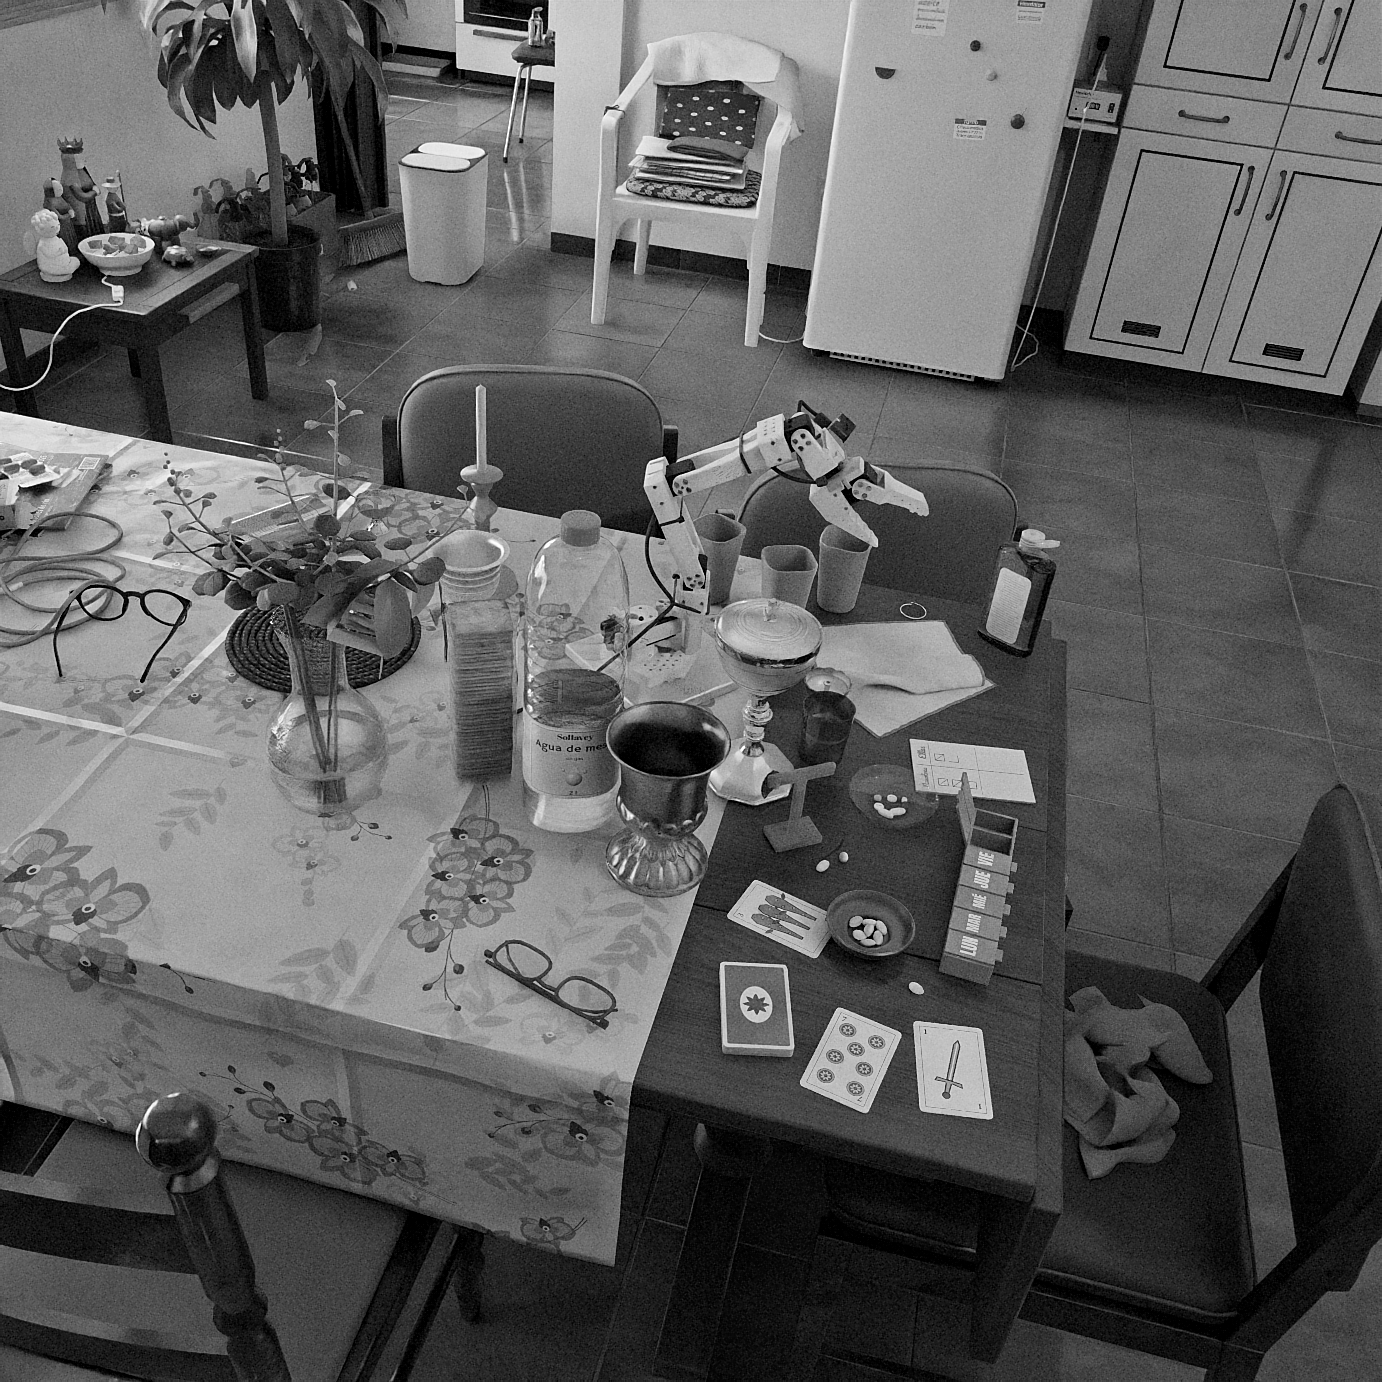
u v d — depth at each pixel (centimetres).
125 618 156.2
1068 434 406.0
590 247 497.7
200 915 119.7
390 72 717.1
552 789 128.9
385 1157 122.9
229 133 446.8
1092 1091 144.4
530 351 423.8
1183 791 268.4
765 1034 113.2
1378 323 431.6
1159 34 383.3
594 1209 120.1
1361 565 353.2
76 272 330.6
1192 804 265.2
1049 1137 111.5
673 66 444.2
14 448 185.8
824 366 433.5
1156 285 422.4
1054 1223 106.7
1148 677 301.4
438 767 139.2
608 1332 169.0
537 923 122.5
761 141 451.3
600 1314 170.6
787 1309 173.3
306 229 420.8
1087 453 396.0
